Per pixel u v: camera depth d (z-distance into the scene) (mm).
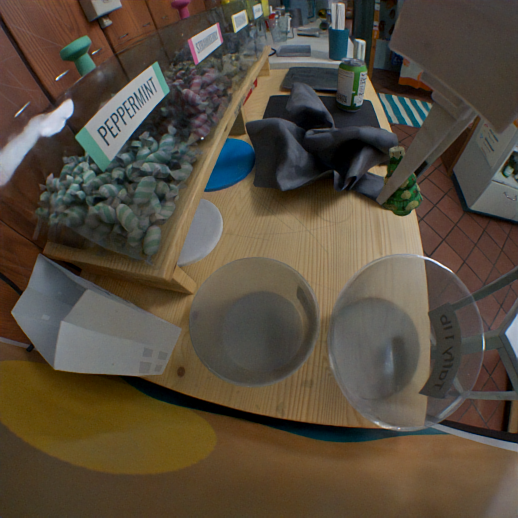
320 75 548
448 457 119
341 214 338
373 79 2251
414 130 1690
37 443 66
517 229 1088
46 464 55
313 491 101
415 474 105
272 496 93
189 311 306
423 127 98
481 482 59
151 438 141
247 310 295
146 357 241
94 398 176
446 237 1193
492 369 783
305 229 336
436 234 1213
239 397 246
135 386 282
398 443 187
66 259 264
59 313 206
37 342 139
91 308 155
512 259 1013
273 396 242
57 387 156
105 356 178
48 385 149
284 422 275
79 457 77
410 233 305
